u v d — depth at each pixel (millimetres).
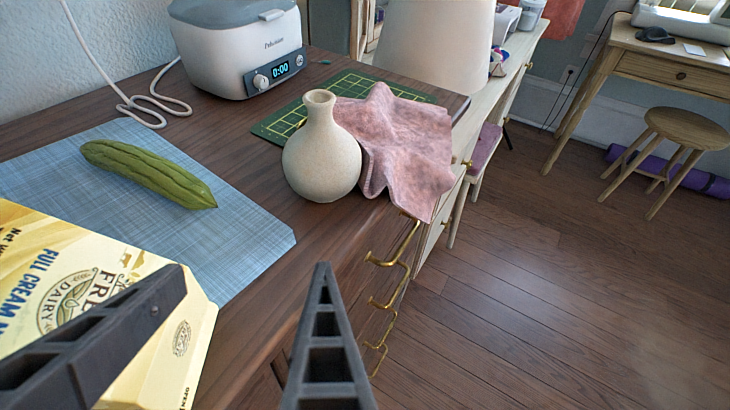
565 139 1674
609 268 1438
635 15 1419
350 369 64
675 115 1490
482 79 639
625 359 1167
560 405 1052
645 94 1835
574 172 1897
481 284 1344
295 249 306
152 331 93
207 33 404
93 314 82
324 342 72
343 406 59
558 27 1531
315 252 305
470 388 1071
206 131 425
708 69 1246
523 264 1425
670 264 1474
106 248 187
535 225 1589
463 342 1174
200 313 238
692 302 1345
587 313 1282
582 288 1359
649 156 1863
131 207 327
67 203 325
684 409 1066
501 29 1091
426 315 1238
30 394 59
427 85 552
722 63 1206
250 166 383
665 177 1626
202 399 218
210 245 301
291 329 262
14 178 344
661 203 1584
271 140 415
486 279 1362
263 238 310
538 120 2200
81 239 180
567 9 1481
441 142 438
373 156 325
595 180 1857
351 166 310
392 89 528
